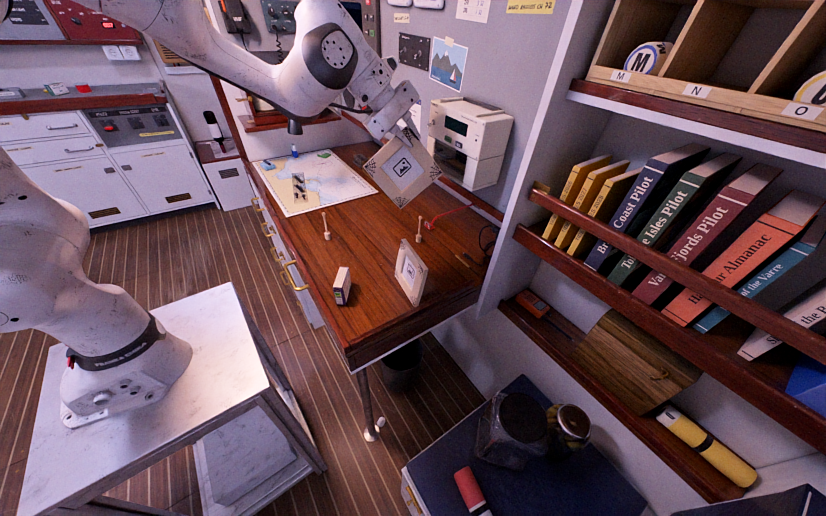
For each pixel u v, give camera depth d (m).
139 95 1.853
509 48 0.588
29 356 1.462
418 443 1.268
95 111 1.831
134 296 1.779
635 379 0.754
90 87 1.965
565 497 0.782
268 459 0.986
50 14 1.653
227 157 2.298
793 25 0.453
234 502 0.974
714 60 0.507
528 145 0.609
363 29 0.962
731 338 0.555
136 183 2.118
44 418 0.555
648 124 0.646
